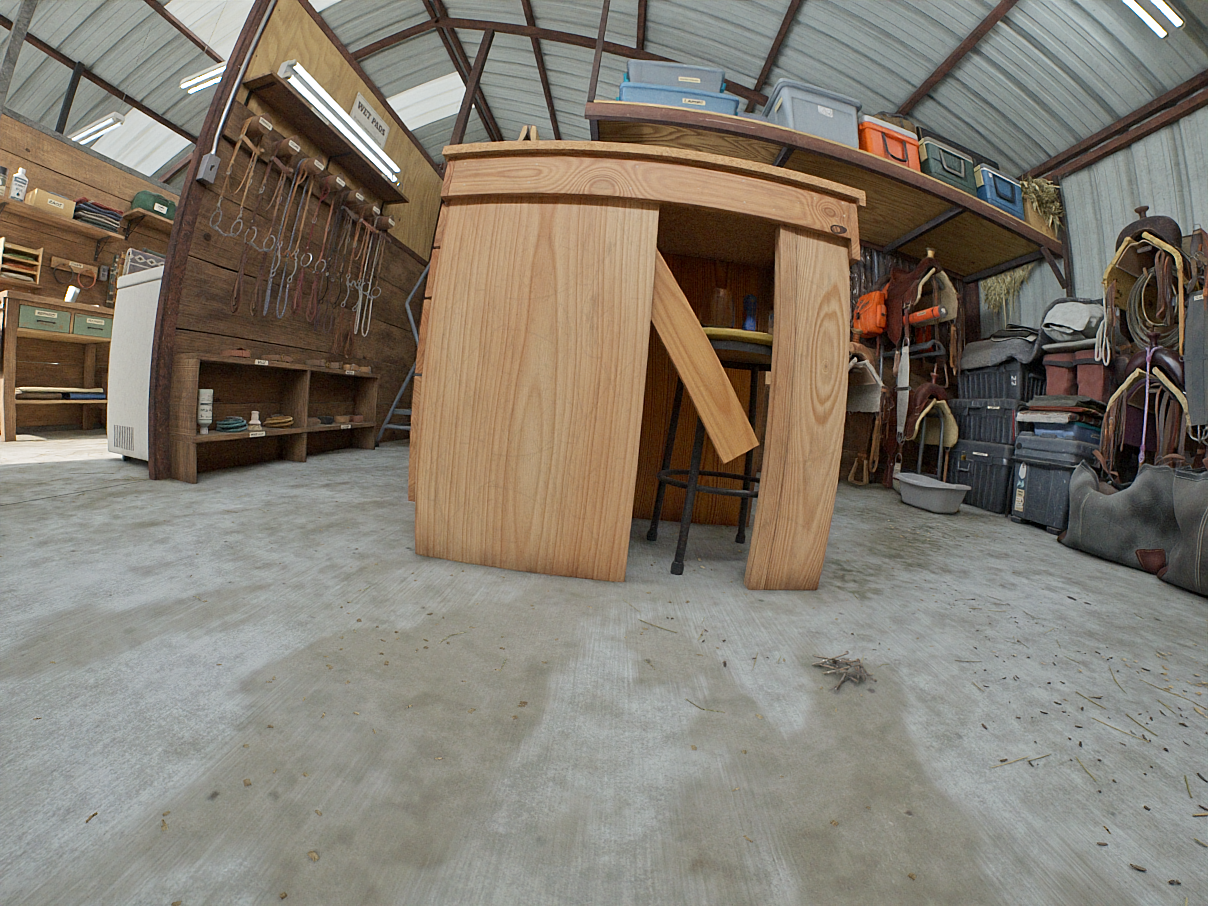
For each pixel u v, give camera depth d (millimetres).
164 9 1625
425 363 916
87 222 1439
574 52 3495
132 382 1135
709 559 1149
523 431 922
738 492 991
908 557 1199
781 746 413
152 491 951
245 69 969
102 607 374
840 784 333
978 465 2377
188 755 236
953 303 2537
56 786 142
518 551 945
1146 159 1159
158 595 468
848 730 426
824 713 470
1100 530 1032
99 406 1801
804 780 349
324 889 175
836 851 246
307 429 1879
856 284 3316
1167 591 666
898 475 2352
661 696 528
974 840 213
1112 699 333
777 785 348
